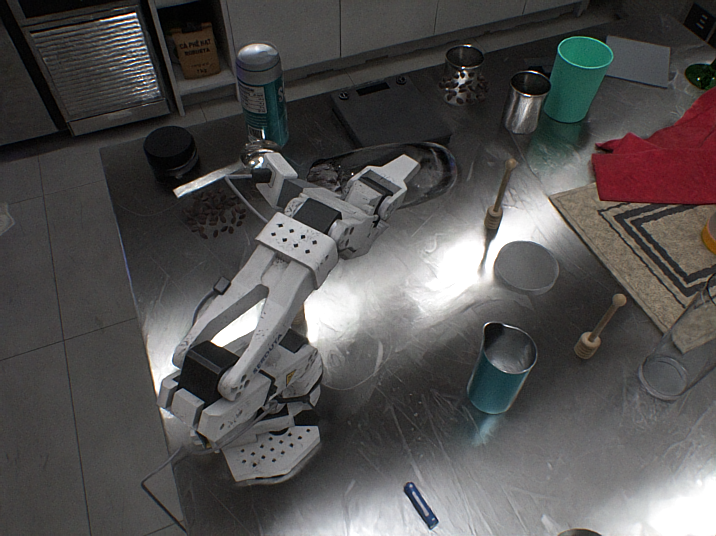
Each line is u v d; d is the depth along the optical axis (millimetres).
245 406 416
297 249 421
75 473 1440
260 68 722
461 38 2527
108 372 1600
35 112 1955
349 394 621
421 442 592
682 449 590
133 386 1576
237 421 416
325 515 550
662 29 1028
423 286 704
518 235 751
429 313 681
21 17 1720
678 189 783
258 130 796
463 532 542
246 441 567
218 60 2163
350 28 2214
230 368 392
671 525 547
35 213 1933
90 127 2075
